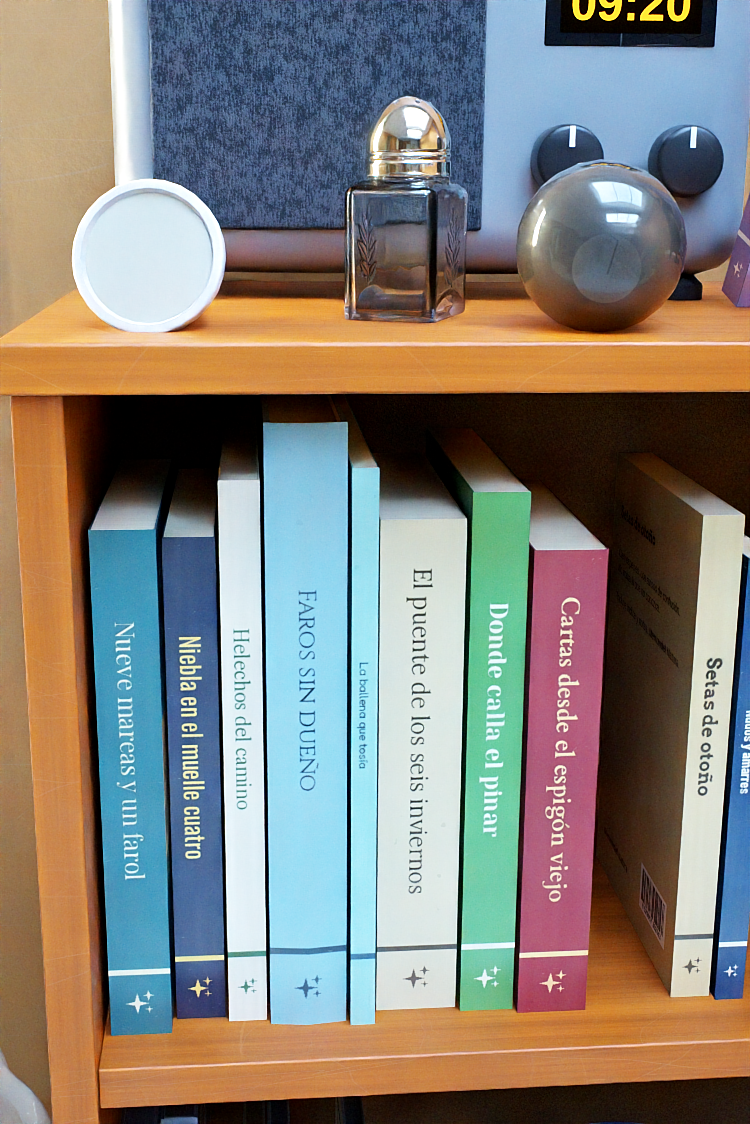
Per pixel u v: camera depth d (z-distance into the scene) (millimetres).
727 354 445
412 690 507
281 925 519
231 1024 529
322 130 562
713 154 554
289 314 522
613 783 631
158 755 495
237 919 521
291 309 542
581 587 497
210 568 489
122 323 459
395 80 558
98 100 697
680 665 530
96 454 531
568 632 501
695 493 536
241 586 489
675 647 536
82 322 487
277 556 484
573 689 506
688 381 447
